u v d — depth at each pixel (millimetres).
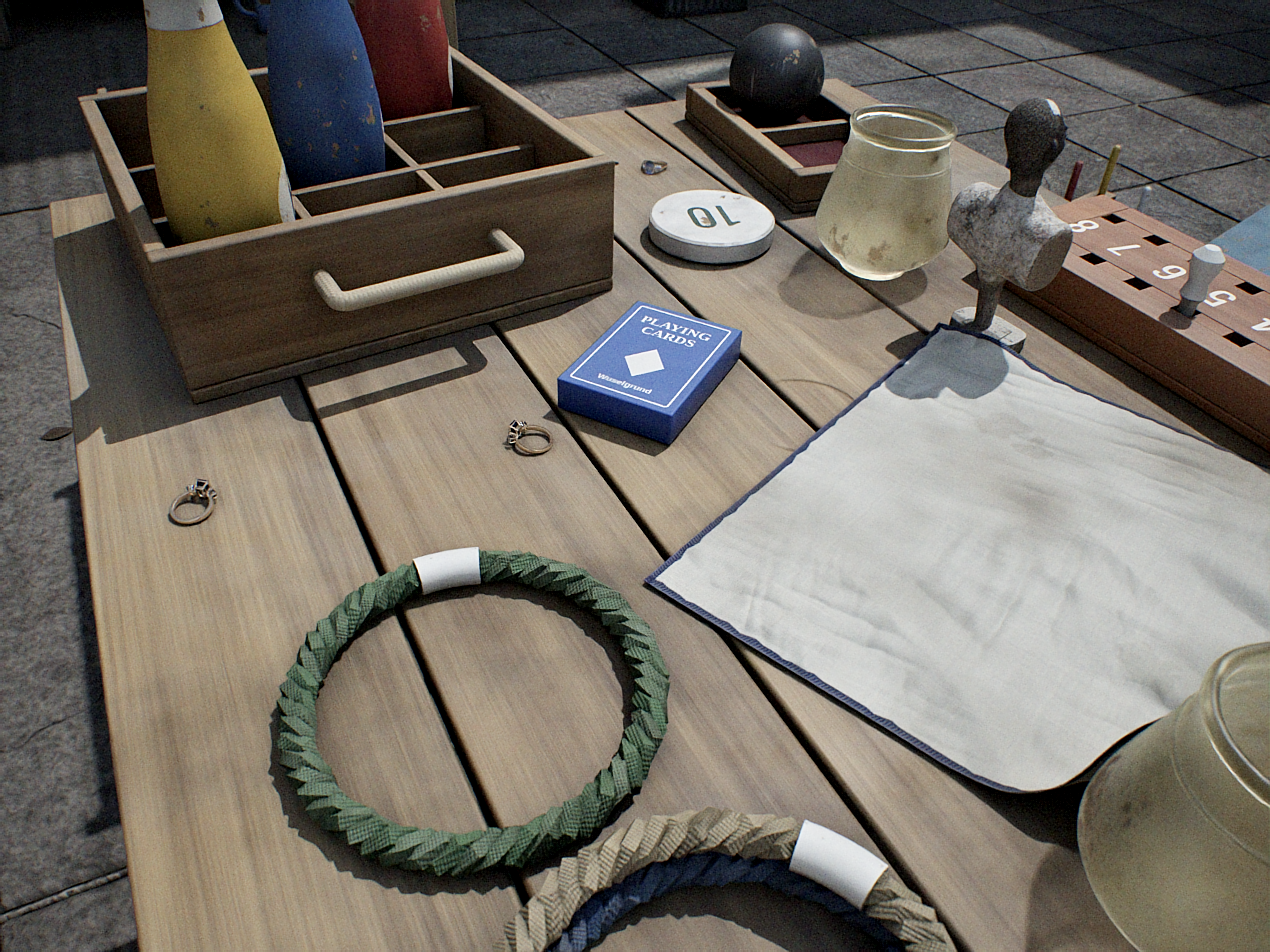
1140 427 517
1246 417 509
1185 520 460
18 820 1119
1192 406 535
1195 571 433
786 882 311
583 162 554
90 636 1333
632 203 711
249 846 324
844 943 305
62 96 2921
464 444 491
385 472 473
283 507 452
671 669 386
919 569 429
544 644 394
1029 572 430
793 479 474
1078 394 539
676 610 410
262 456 480
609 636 398
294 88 546
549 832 316
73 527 1495
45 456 1621
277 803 336
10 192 2401
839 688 378
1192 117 3057
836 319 594
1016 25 3791
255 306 495
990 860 327
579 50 3360
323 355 533
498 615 405
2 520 1501
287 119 559
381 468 475
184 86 445
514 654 390
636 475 476
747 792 345
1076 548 442
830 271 641
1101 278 574
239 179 473
